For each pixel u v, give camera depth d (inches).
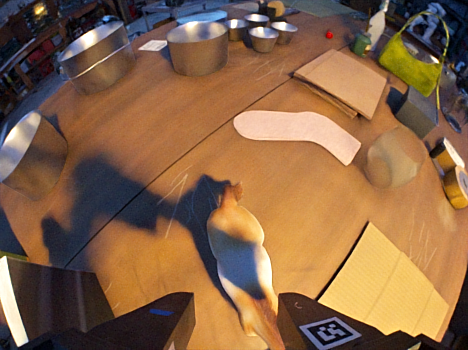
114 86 18.11
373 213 11.48
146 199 12.10
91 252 10.27
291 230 11.21
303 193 12.26
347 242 10.71
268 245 10.84
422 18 40.44
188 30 17.51
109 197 12.12
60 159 12.75
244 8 30.09
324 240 10.85
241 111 15.53
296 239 10.95
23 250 9.52
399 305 8.08
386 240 10.28
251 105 15.82
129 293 9.31
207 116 15.24
